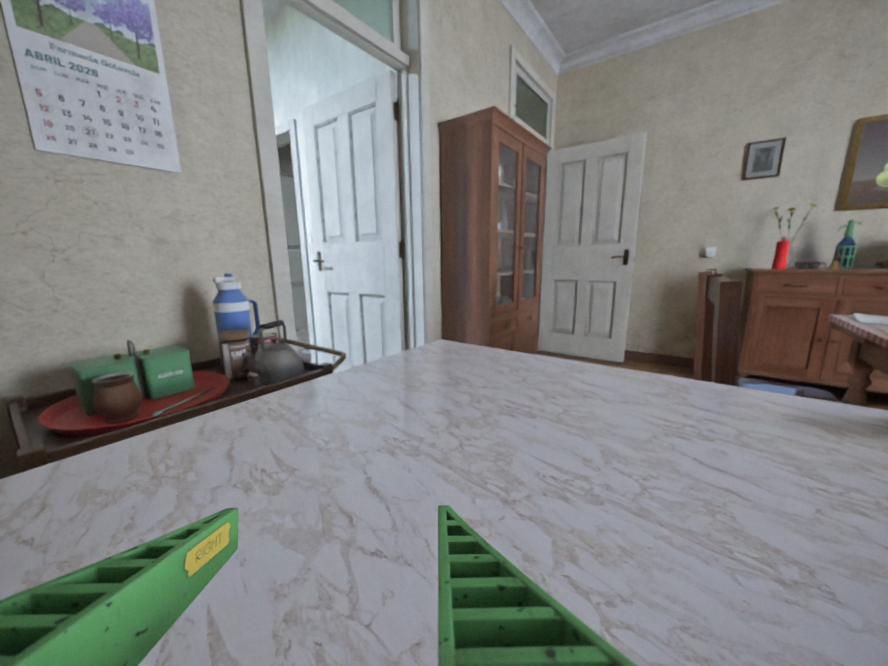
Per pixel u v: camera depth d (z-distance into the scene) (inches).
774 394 23.27
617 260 125.28
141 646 3.09
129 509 13.22
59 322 35.20
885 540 11.31
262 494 13.97
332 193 92.18
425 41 72.19
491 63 94.80
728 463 15.62
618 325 128.87
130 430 25.90
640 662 8.00
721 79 106.24
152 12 37.98
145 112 38.44
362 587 9.93
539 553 10.99
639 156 115.89
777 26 97.57
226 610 9.33
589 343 136.29
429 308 83.57
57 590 2.93
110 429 26.87
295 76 103.45
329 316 102.27
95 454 17.08
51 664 2.37
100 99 35.54
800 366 93.85
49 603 2.89
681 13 106.05
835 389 102.85
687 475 14.80
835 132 94.65
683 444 17.24
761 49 100.17
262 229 50.42
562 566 10.52
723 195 110.64
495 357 32.92
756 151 104.05
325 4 56.78
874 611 9.07
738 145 106.55
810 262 99.82
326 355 106.57
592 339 135.34
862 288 84.67
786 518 12.31
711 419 19.84
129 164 37.86
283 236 52.35
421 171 76.77
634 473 14.99
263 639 8.60
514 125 78.57
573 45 121.49
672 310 124.26
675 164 116.51
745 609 9.17
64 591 2.91
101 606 2.73
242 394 32.26
